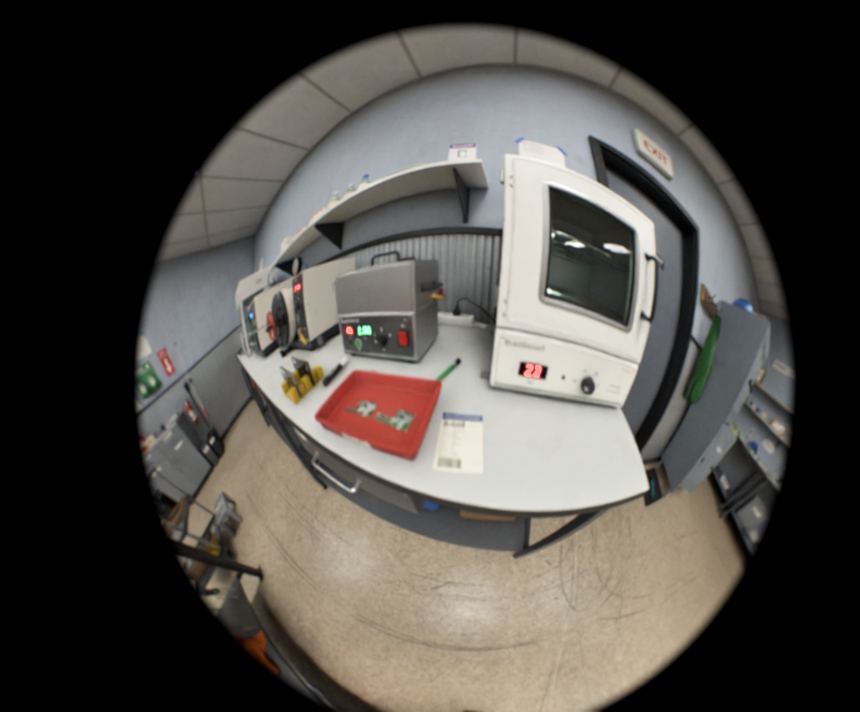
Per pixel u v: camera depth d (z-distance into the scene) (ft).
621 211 0.369
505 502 0.663
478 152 1.071
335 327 2.034
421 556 2.249
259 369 1.354
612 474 0.685
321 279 1.500
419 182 1.250
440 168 0.948
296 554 1.000
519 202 0.612
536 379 1.128
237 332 2.385
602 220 0.722
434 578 1.883
